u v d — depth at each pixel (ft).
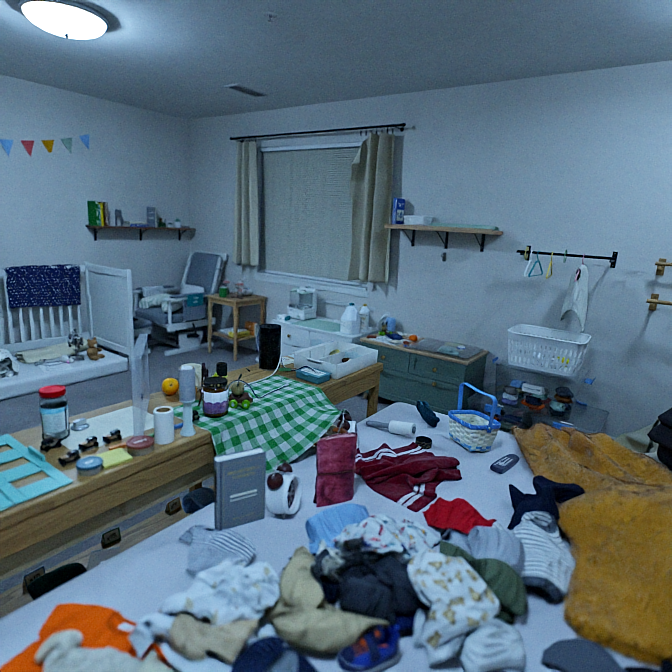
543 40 8.437
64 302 14.422
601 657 3.132
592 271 10.360
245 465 4.214
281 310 16.046
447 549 3.832
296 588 3.308
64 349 13.833
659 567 3.416
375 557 3.592
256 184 15.391
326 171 14.292
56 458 4.303
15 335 14.007
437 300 12.624
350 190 13.101
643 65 9.290
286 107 14.571
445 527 4.279
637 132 9.510
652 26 7.643
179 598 3.152
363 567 3.535
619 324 10.211
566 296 10.120
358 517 4.391
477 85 11.185
